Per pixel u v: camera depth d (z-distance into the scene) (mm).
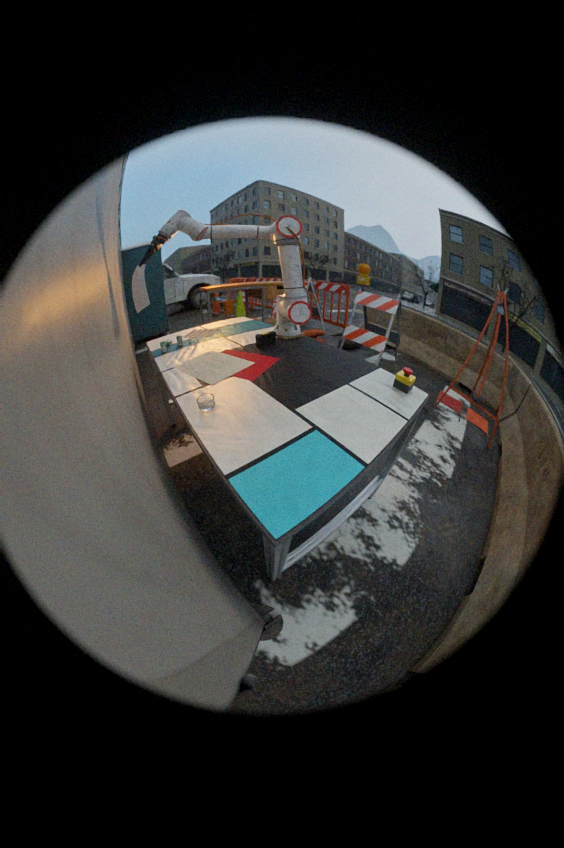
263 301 1925
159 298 3376
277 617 560
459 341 2157
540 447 492
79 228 83
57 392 81
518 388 1315
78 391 122
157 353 992
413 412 577
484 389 1938
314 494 379
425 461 1288
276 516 345
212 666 54
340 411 580
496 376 1723
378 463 1320
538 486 364
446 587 528
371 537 912
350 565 803
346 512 848
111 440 187
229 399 627
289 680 306
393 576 702
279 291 1923
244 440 494
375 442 481
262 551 898
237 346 988
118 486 151
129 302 3012
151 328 3624
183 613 102
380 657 327
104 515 94
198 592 181
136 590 72
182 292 5661
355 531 954
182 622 88
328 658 399
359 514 1036
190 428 526
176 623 80
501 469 979
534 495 376
